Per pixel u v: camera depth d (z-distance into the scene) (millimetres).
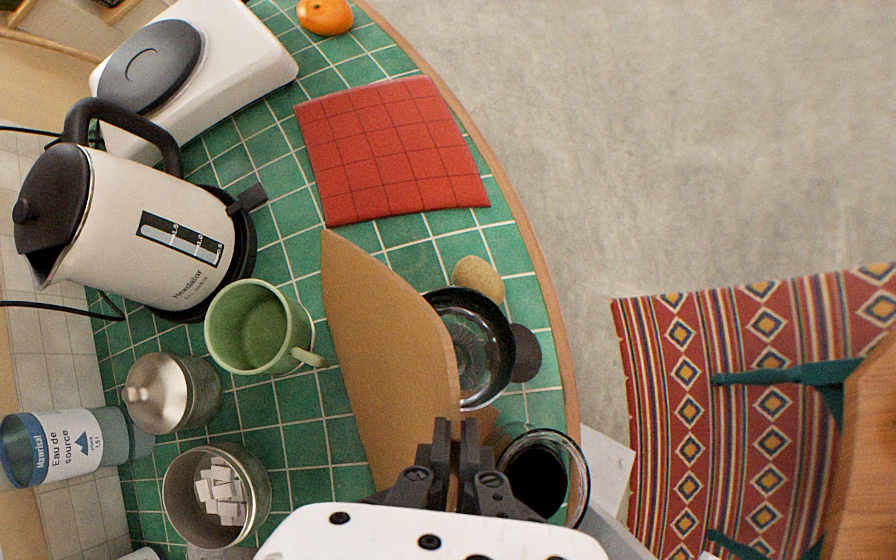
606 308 323
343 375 263
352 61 172
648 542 278
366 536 77
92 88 364
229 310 335
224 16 192
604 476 423
